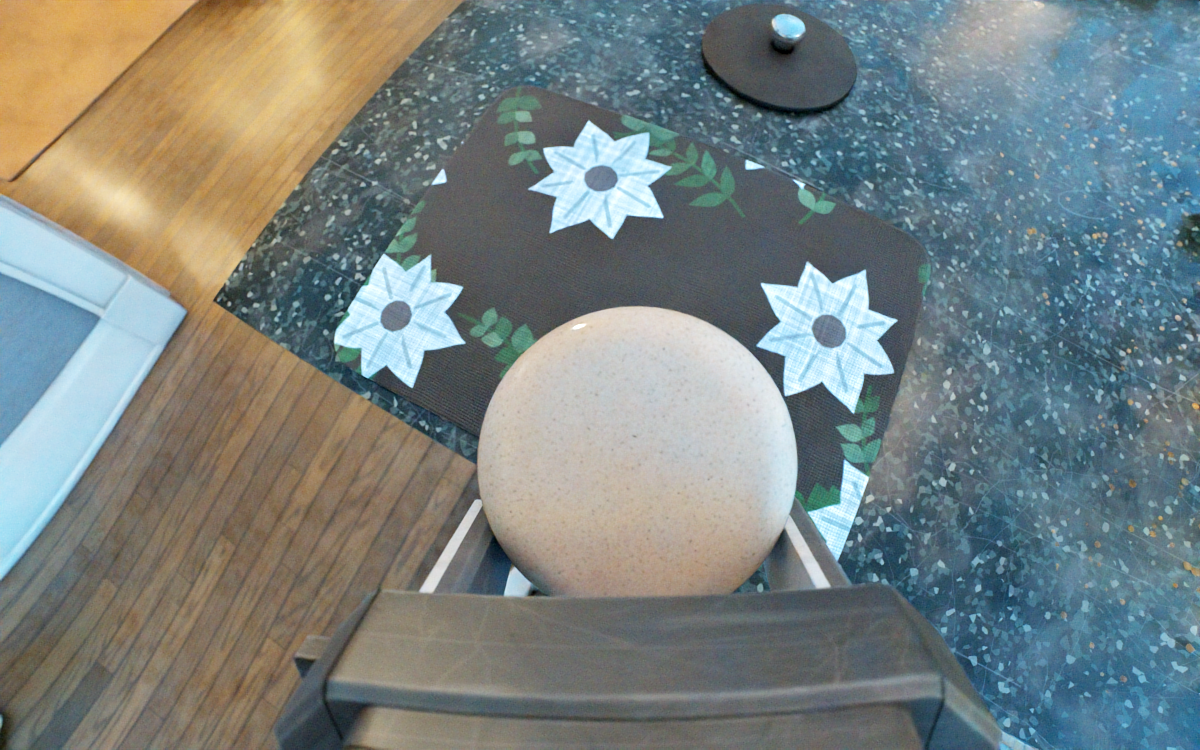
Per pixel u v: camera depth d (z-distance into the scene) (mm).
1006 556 243
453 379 275
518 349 279
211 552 1139
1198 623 230
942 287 285
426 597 93
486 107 328
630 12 351
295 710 78
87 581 1122
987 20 349
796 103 316
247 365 1268
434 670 78
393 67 1532
